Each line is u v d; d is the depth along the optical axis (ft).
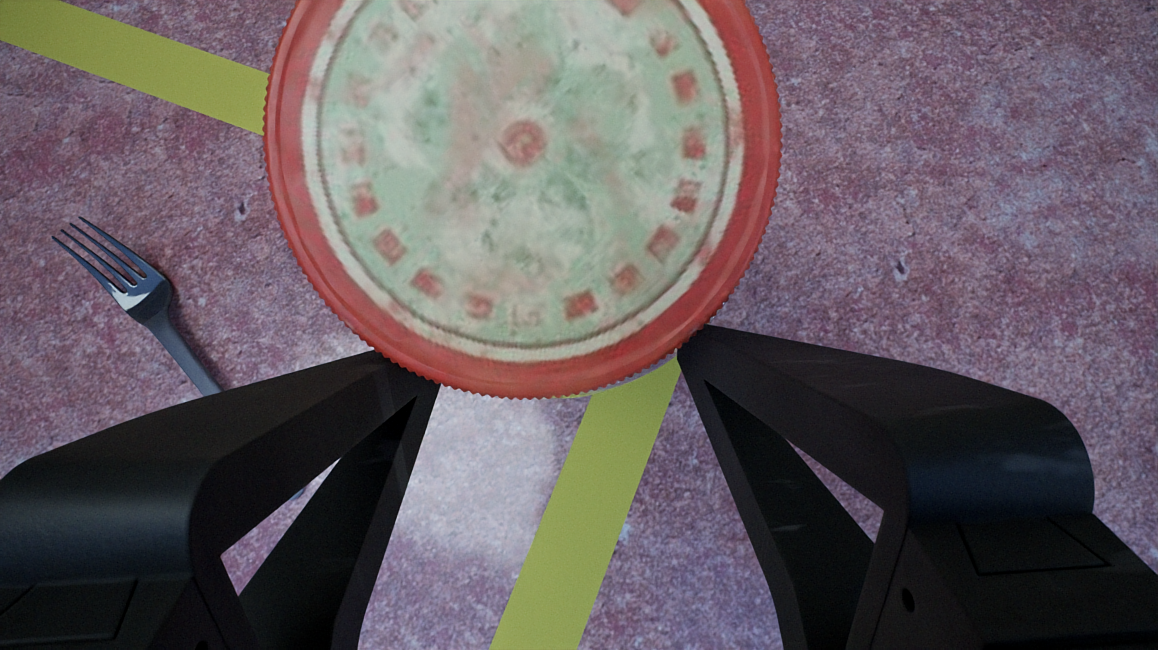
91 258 1.149
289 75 0.316
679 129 0.322
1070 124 1.161
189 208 1.169
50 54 1.267
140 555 0.180
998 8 1.230
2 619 0.170
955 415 0.204
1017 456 0.195
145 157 1.200
